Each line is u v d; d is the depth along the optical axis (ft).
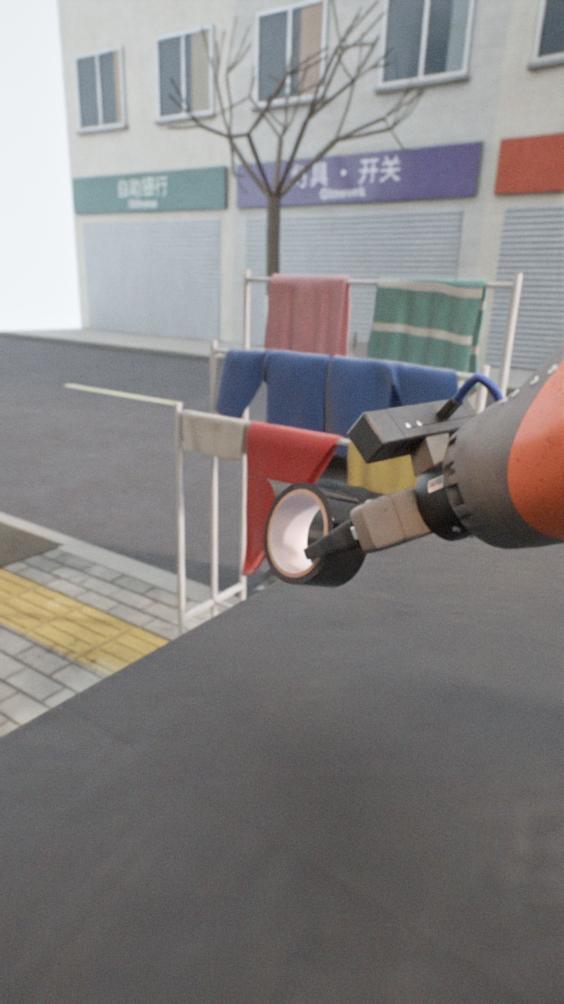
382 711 2.137
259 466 6.030
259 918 1.434
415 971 1.339
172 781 1.809
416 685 2.284
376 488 5.407
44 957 1.344
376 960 1.357
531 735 2.051
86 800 1.737
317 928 1.417
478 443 1.364
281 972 1.327
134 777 1.820
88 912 1.437
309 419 6.219
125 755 1.902
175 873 1.533
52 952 1.354
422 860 1.591
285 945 1.379
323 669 2.358
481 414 1.422
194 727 2.029
